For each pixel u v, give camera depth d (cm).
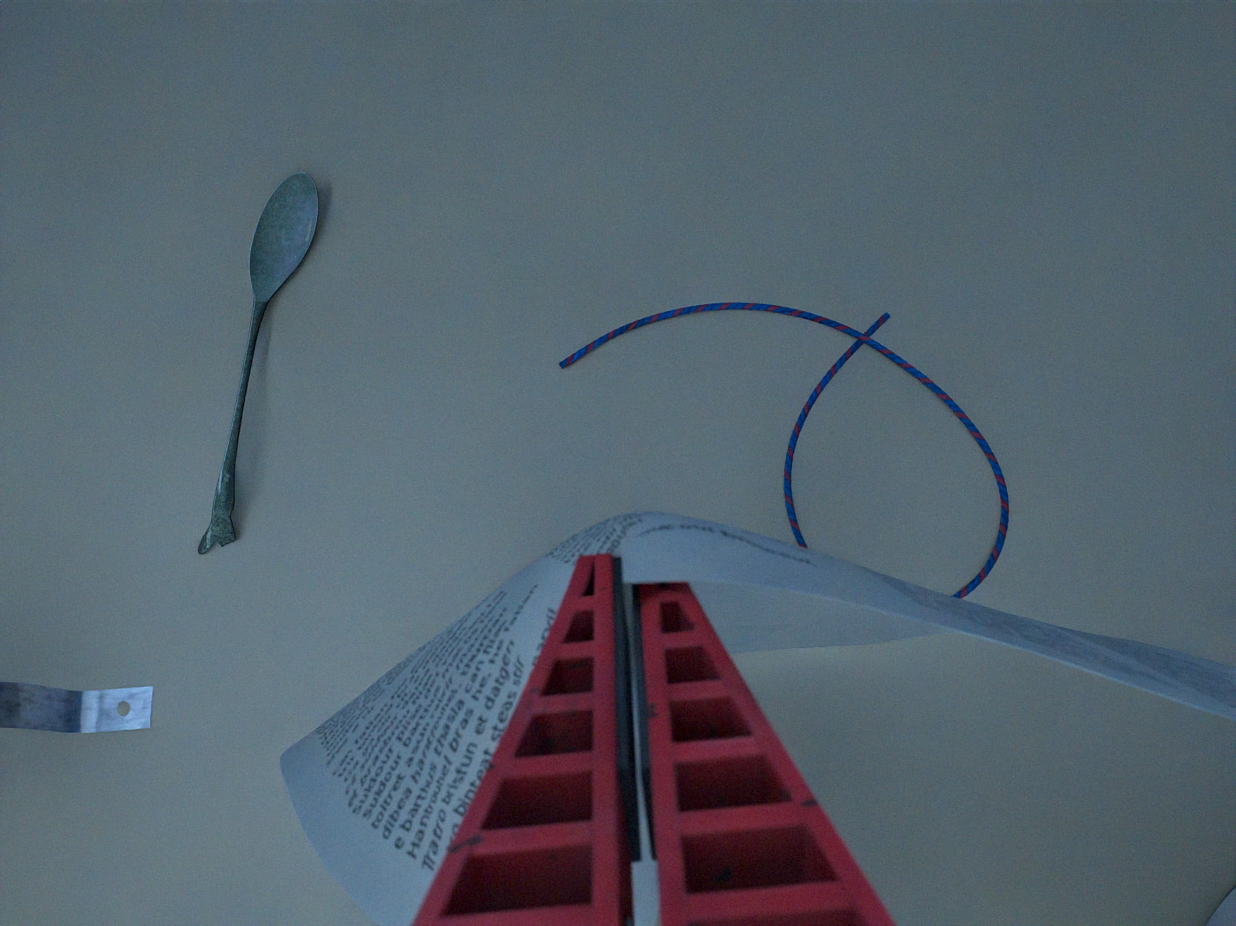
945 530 47.9
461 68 57.5
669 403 50.7
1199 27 55.1
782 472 49.3
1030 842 43.7
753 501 48.9
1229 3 55.4
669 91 56.1
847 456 49.3
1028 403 49.5
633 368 51.4
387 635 48.2
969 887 43.3
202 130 57.4
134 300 54.5
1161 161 52.9
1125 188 52.5
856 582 12.6
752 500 49.0
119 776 47.1
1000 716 45.3
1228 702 14.2
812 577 12.0
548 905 8.7
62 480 51.7
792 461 49.2
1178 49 54.7
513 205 54.7
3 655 49.2
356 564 49.3
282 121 57.2
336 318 53.4
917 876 43.6
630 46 57.2
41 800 47.0
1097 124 53.7
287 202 54.3
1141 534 47.3
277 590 49.2
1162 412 48.9
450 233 54.4
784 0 57.4
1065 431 48.9
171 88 58.4
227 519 49.5
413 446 50.9
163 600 49.4
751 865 8.5
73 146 57.7
